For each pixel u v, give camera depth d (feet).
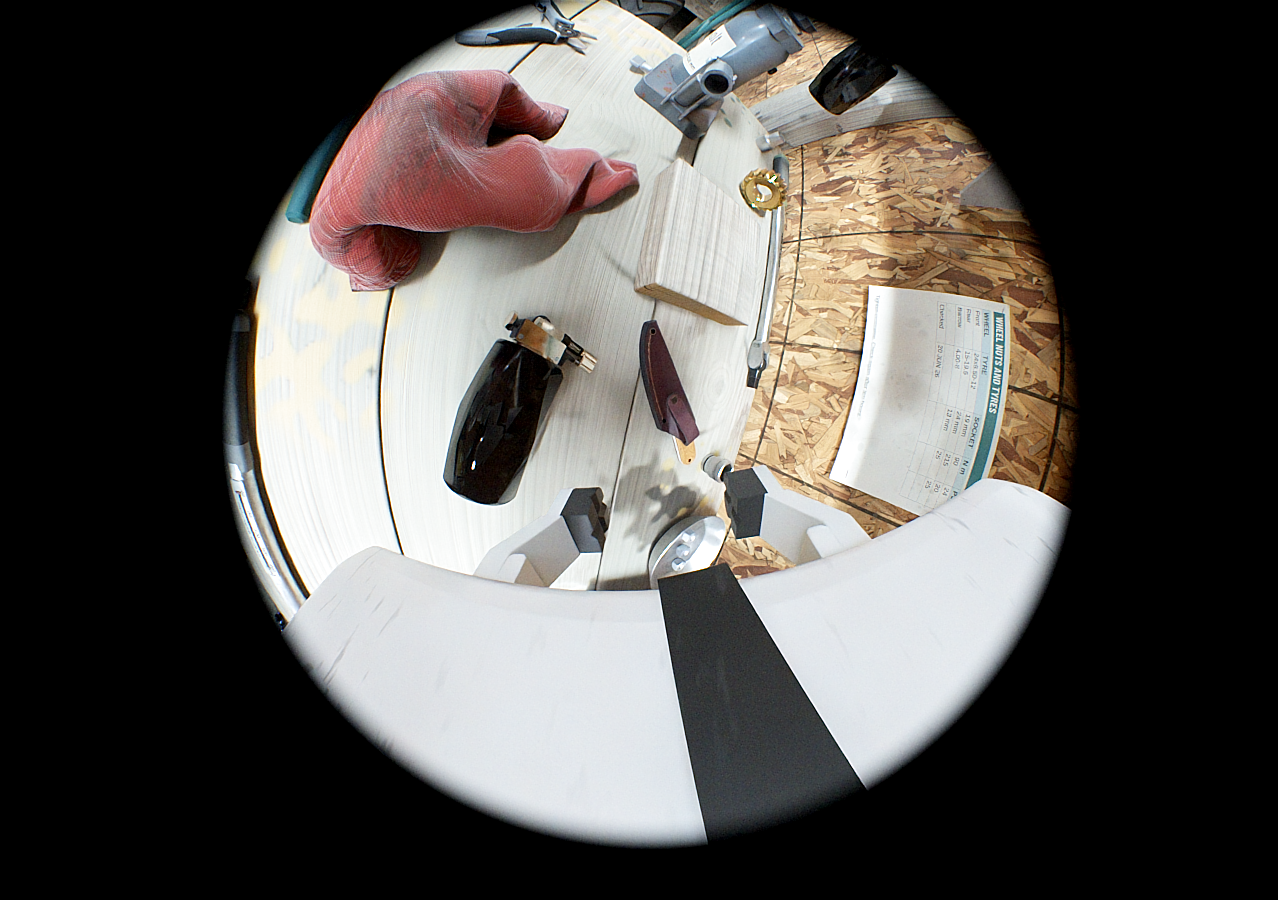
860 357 0.833
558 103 0.328
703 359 0.924
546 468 0.672
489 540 0.605
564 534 0.219
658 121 0.500
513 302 0.503
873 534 0.709
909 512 0.605
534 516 0.682
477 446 0.383
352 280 0.237
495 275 0.457
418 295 0.362
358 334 0.292
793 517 0.177
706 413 1.017
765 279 1.041
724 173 0.724
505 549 0.170
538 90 0.277
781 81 0.802
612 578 0.968
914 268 0.581
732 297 0.749
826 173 0.819
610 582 0.969
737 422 1.179
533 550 0.187
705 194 0.570
